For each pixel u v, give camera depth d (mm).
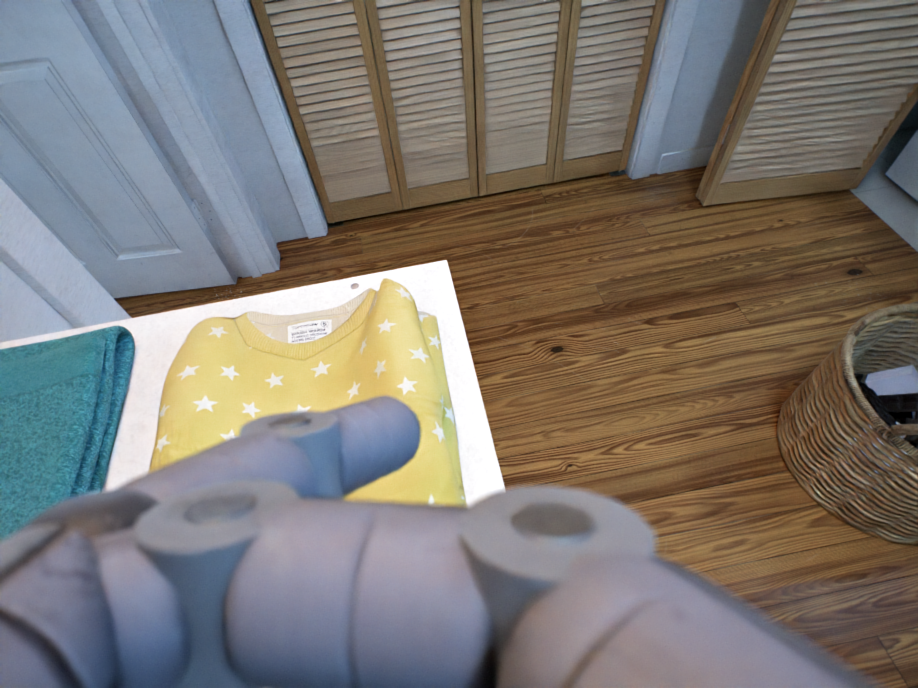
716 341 1458
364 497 303
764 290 1554
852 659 987
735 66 1649
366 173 1767
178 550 53
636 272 1645
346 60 1469
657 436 1300
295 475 86
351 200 1836
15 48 1117
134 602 51
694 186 1877
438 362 381
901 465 942
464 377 389
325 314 430
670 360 1433
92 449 354
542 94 1650
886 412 1173
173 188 1431
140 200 1461
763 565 1100
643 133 1777
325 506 60
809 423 1129
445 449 299
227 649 55
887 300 1491
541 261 1714
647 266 1657
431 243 1817
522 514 55
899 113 1536
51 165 1351
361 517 57
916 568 1070
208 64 1379
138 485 69
